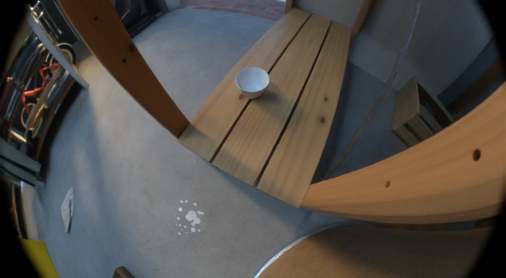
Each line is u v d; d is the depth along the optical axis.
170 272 0.333
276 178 0.289
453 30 0.160
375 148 0.500
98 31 0.084
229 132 0.337
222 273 0.347
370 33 0.485
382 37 0.460
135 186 0.450
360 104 0.579
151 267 0.331
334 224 0.392
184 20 0.880
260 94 0.335
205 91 0.603
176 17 0.920
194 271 0.344
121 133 0.534
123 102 0.601
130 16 0.711
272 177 0.290
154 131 0.536
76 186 0.418
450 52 0.236
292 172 0.293
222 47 0.714
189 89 0.610
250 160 0.303
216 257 0.370
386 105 0.581
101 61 0.107
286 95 0.362
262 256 0.374
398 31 0.383
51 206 0.324
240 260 0.368
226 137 0.333
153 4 0.925
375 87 0.622
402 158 0.076
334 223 0.402
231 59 0.674
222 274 0.346
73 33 1.146
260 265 0.361
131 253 0.342
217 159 0.304
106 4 0.073
